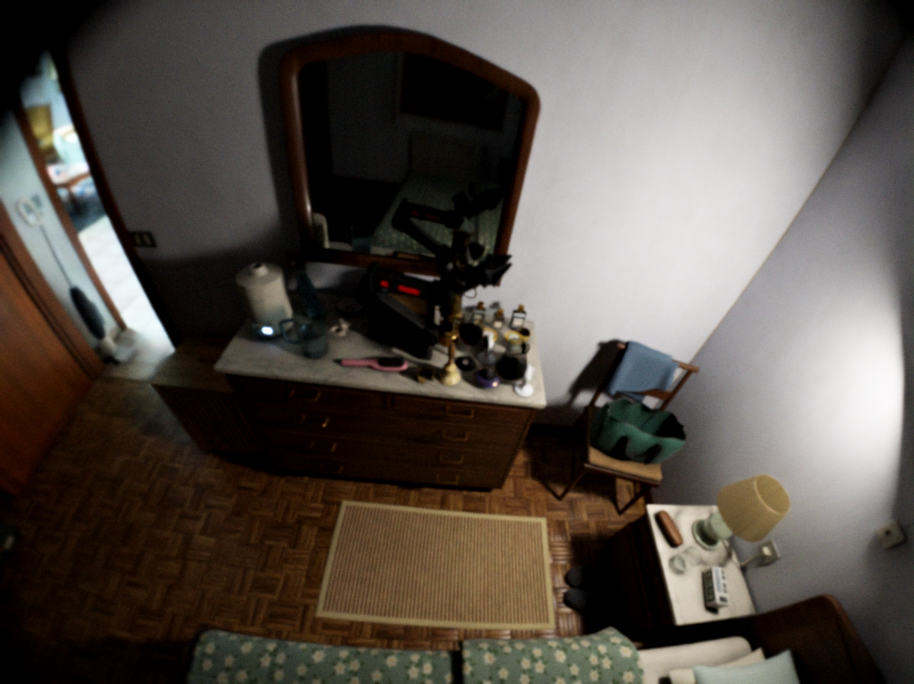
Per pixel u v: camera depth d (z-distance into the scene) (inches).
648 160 43.27
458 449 59.88
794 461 46.17
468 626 58.28
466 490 75.77
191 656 30.41
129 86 30.75
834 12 27.30
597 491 82.18
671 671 38.88
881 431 34.45
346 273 55.07
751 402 55.48
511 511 74.67
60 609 41.46
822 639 34.66
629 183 45.70
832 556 38.12
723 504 47.13
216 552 56.24
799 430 45.97
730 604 47.61
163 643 44.68
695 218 49.31
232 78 33.03
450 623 58.01
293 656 33.61
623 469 65.61
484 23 31.78
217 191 43.12
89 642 40.46
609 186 46.07
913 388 31.15
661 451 62.75
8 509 46.98
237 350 45.04
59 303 57.33
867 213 36.51
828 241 42.51
